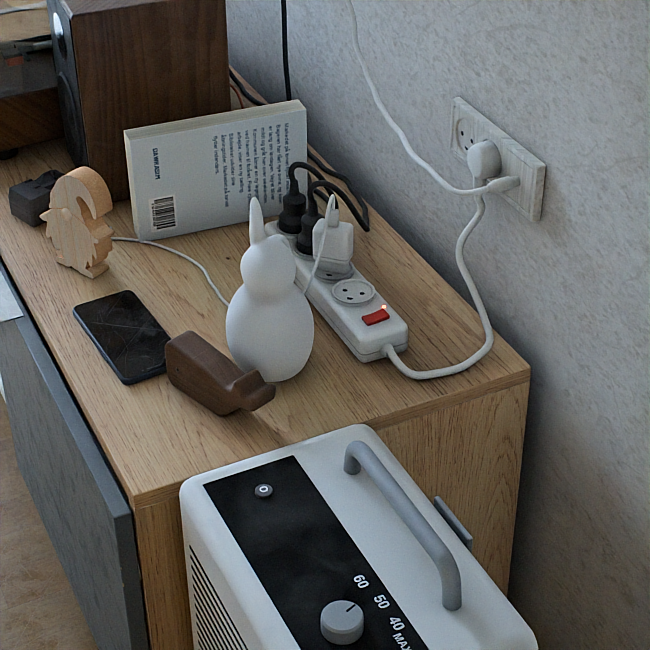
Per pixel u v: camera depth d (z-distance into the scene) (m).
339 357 1.367
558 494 1.416
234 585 1.099
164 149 1.489
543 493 1.446
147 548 1.246
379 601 1.069
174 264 1.510
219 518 1.150
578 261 1.258
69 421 1.319
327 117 1.715
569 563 1.434
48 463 1.510
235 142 1.518
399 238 1.553
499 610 1.063
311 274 1.393
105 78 1.518
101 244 1.462
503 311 1.420
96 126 1.547
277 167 1.557
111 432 1.273
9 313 1.468
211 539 1.138
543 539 1.475
